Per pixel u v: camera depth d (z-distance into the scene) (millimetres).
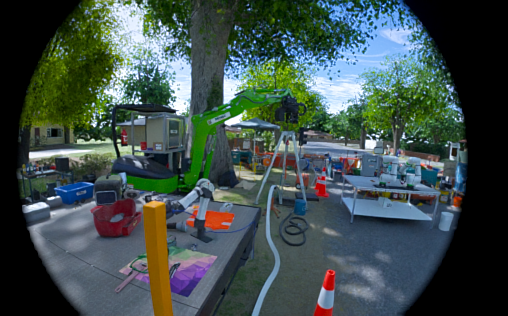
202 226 1527
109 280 1003
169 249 1379
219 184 6871
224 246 1462
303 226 3940
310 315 1843
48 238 1289
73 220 1660
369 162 6296
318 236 3534
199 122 4084
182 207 1396
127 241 1432
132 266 1153
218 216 1968
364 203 4717
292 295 2134
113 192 2078
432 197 5031
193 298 951
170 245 1381
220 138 7574
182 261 1253
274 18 7051
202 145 4138
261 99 4586
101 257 1199
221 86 7558
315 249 3106
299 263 2733
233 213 2089
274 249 3064
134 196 2325
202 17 6691
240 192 6114
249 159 11352
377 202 4789
